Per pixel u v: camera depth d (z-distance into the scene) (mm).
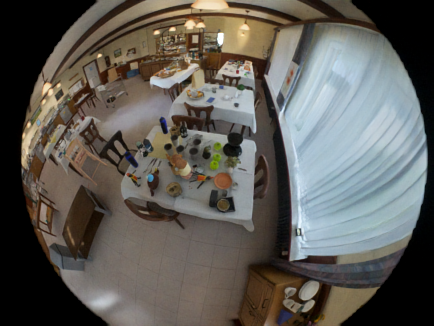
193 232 1435
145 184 990
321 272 447
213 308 778
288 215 1315
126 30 1797
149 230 1346
